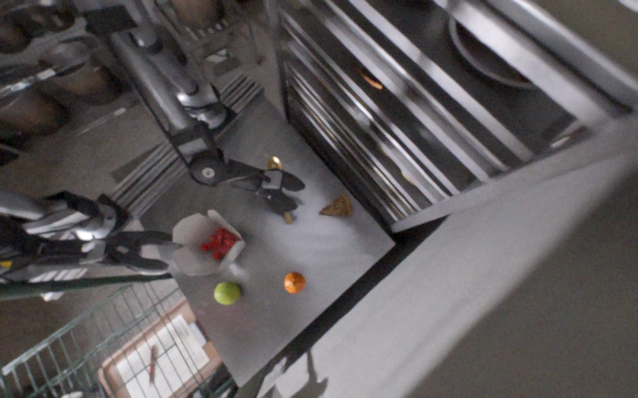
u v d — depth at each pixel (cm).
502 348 22.7
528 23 23.1
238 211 72.1
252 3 234.3
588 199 33.2
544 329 21.3
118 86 170.5
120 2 31.8
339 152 78.6
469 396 21.0
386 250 70.8
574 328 19.6
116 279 55.0
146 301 146.4
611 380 15.2
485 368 22.2
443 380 24.4
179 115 42.1
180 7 150.0
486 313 28.3
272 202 60.7
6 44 124.9
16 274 41.1
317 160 79.1
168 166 73.1
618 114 21.3
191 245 60.1
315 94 67.7
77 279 46.3
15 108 137.2
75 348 136.8
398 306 47.3
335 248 70.2
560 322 20.8
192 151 47.2
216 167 49.9
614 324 17.8
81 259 39.9
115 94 169.3
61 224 53.6
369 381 33.0
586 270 23.5
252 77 205.4
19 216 52.4
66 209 51.6
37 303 142.8
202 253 61.7
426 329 34.0
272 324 63.0
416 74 40.9
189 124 44.3
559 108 40.2
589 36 22.6
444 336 30.0
